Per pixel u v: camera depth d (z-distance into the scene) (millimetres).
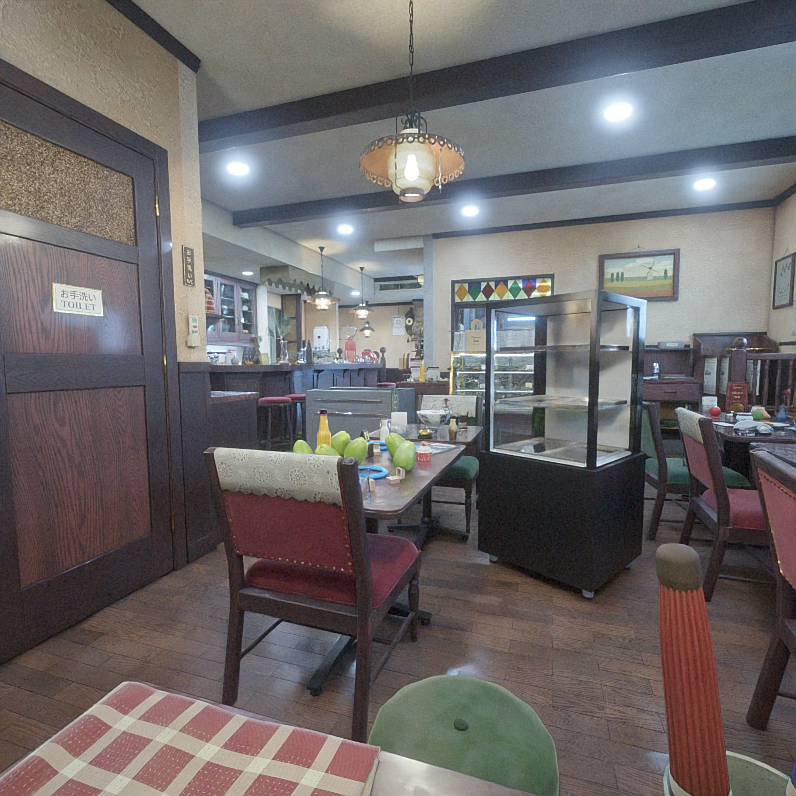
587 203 4478
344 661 1579
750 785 718
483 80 2343
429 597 2005
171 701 638
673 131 3080
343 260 6919
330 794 499
